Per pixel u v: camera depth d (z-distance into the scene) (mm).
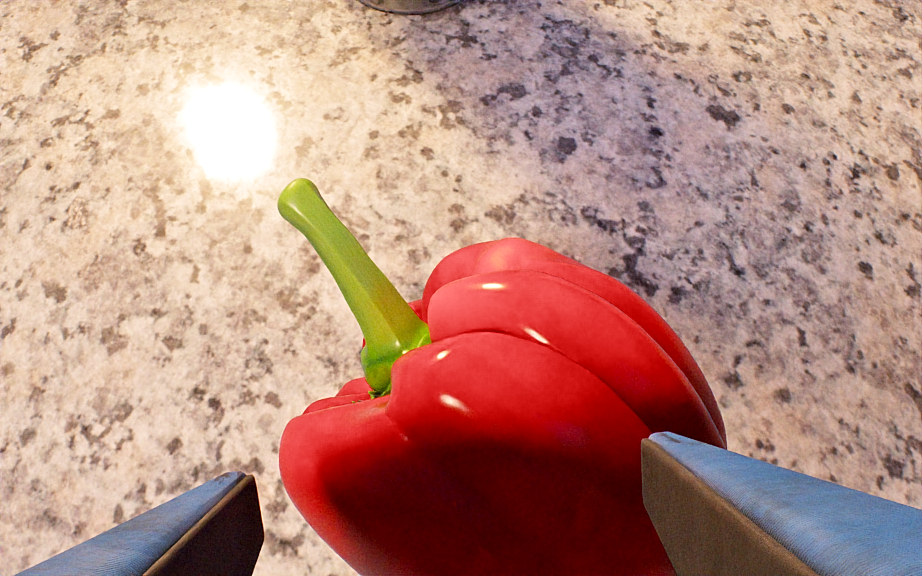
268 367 215
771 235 237
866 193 246
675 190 245
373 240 235
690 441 97
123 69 268
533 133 255
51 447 202
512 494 124
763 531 64
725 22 283
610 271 230
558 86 265
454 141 253
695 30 280
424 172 247
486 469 124
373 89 264
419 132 255
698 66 271
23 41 276
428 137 254
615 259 232
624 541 128
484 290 138
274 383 212
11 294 225
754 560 64
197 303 224
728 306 225
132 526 80
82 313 222
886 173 250
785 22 284
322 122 256
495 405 122
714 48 276
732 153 253
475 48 274
